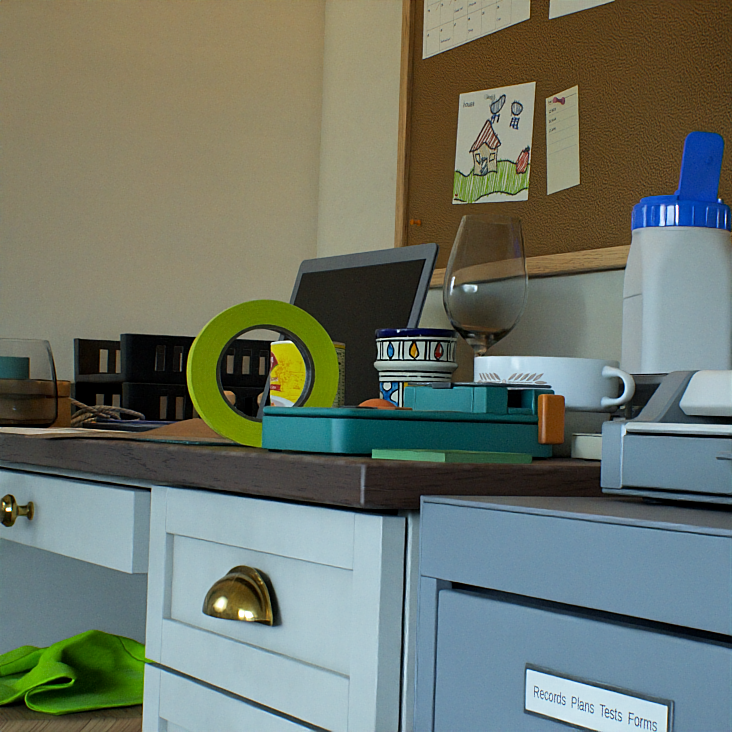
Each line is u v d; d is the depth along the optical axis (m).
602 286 2.066
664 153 1.950
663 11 1.964
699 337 1.703
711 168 1.729
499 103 2.272
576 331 2.110
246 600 1.302
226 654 1.370
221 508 1.392
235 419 1.478
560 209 2.133
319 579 1.245
